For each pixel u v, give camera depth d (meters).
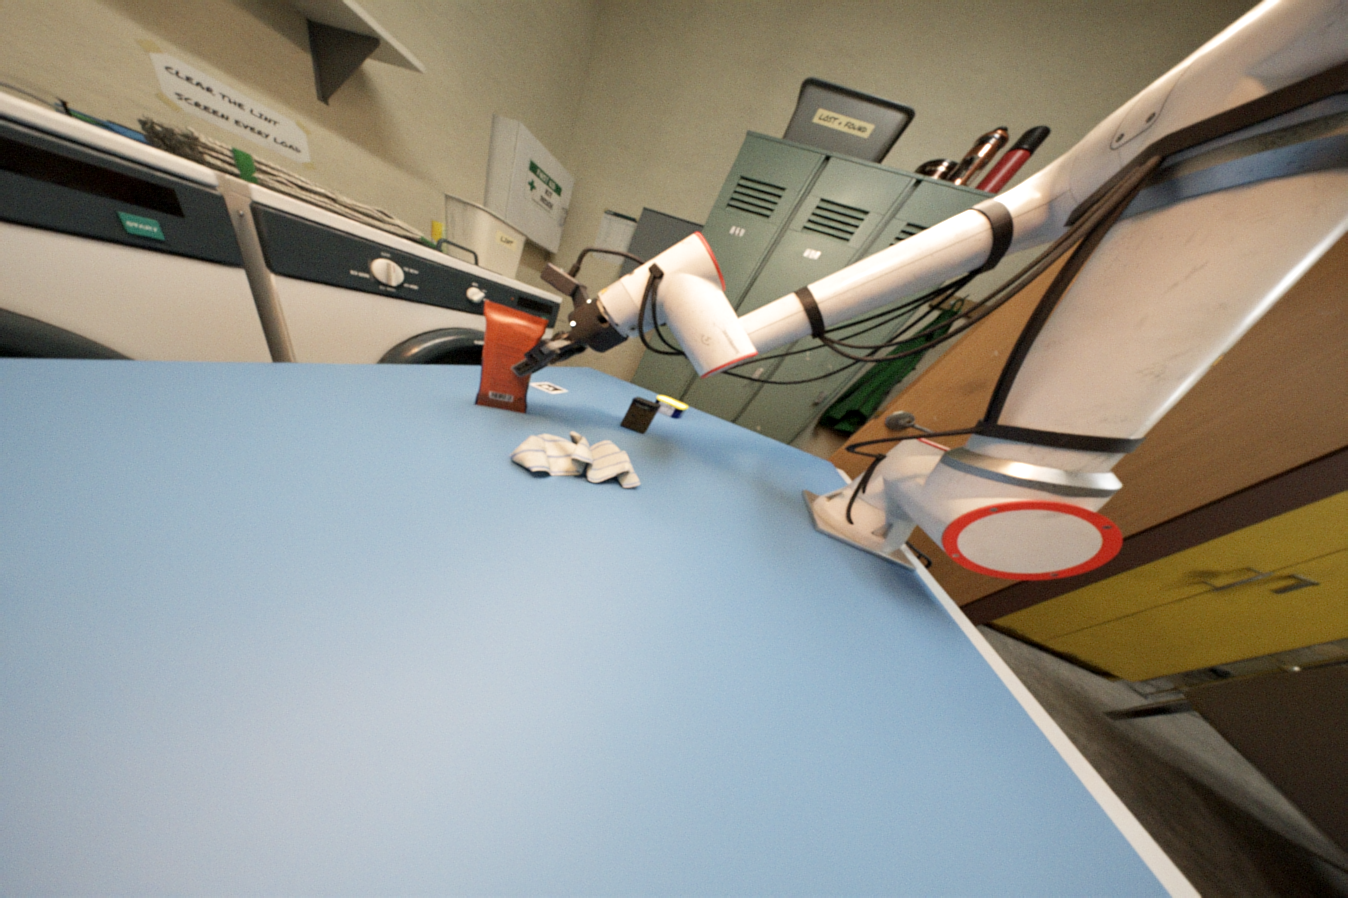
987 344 0.839
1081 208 0.240
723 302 0.324
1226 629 1.158
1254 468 0.770
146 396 0.253
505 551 0.230
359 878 0.096
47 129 0.272
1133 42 0.905
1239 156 0.161
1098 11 0.900
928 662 0.273
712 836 0.130
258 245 0.418
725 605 0.255
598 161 1.453
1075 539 0.248
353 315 0.547
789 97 1.169
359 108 0.868
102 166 0.299
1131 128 0.206
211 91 0.681
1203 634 1.190
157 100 0.641
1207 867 0.783
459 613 0.179
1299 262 0.168
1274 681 0.952
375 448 0.289
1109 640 1.316
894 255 0.323
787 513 0.474
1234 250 0.172
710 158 1.322
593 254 1.653
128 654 0.123
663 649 0.201
